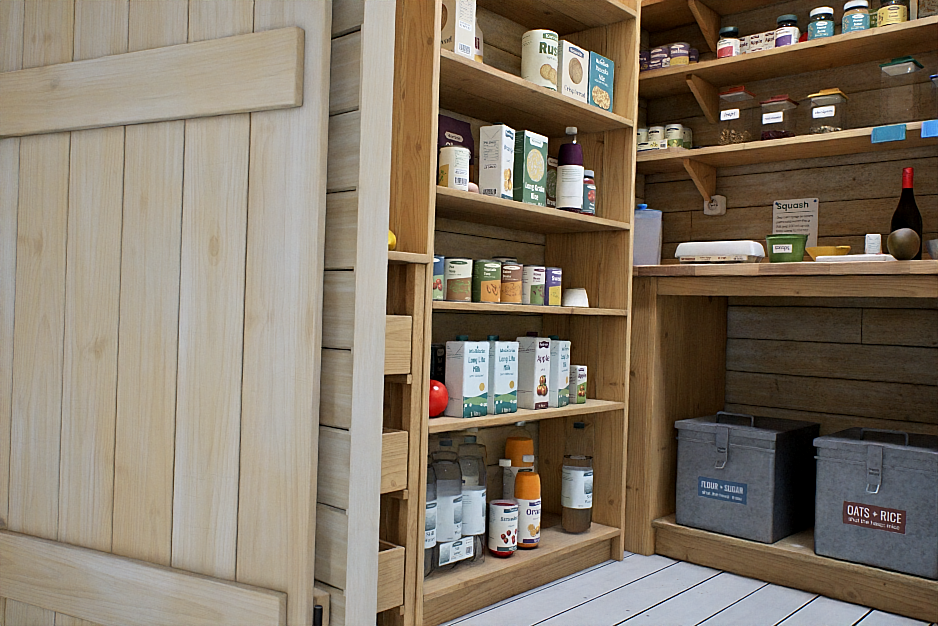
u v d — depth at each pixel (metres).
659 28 3.067
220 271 1.211
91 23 1.343
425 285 1.798
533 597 2.103
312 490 1.140
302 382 1.140
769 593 2.192
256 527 1.173
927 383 2.452
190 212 1.239
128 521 1.287
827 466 2.167
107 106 1.294
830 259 2.222
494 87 2.058
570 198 2.256
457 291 1.950
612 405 2.381
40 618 1.376
